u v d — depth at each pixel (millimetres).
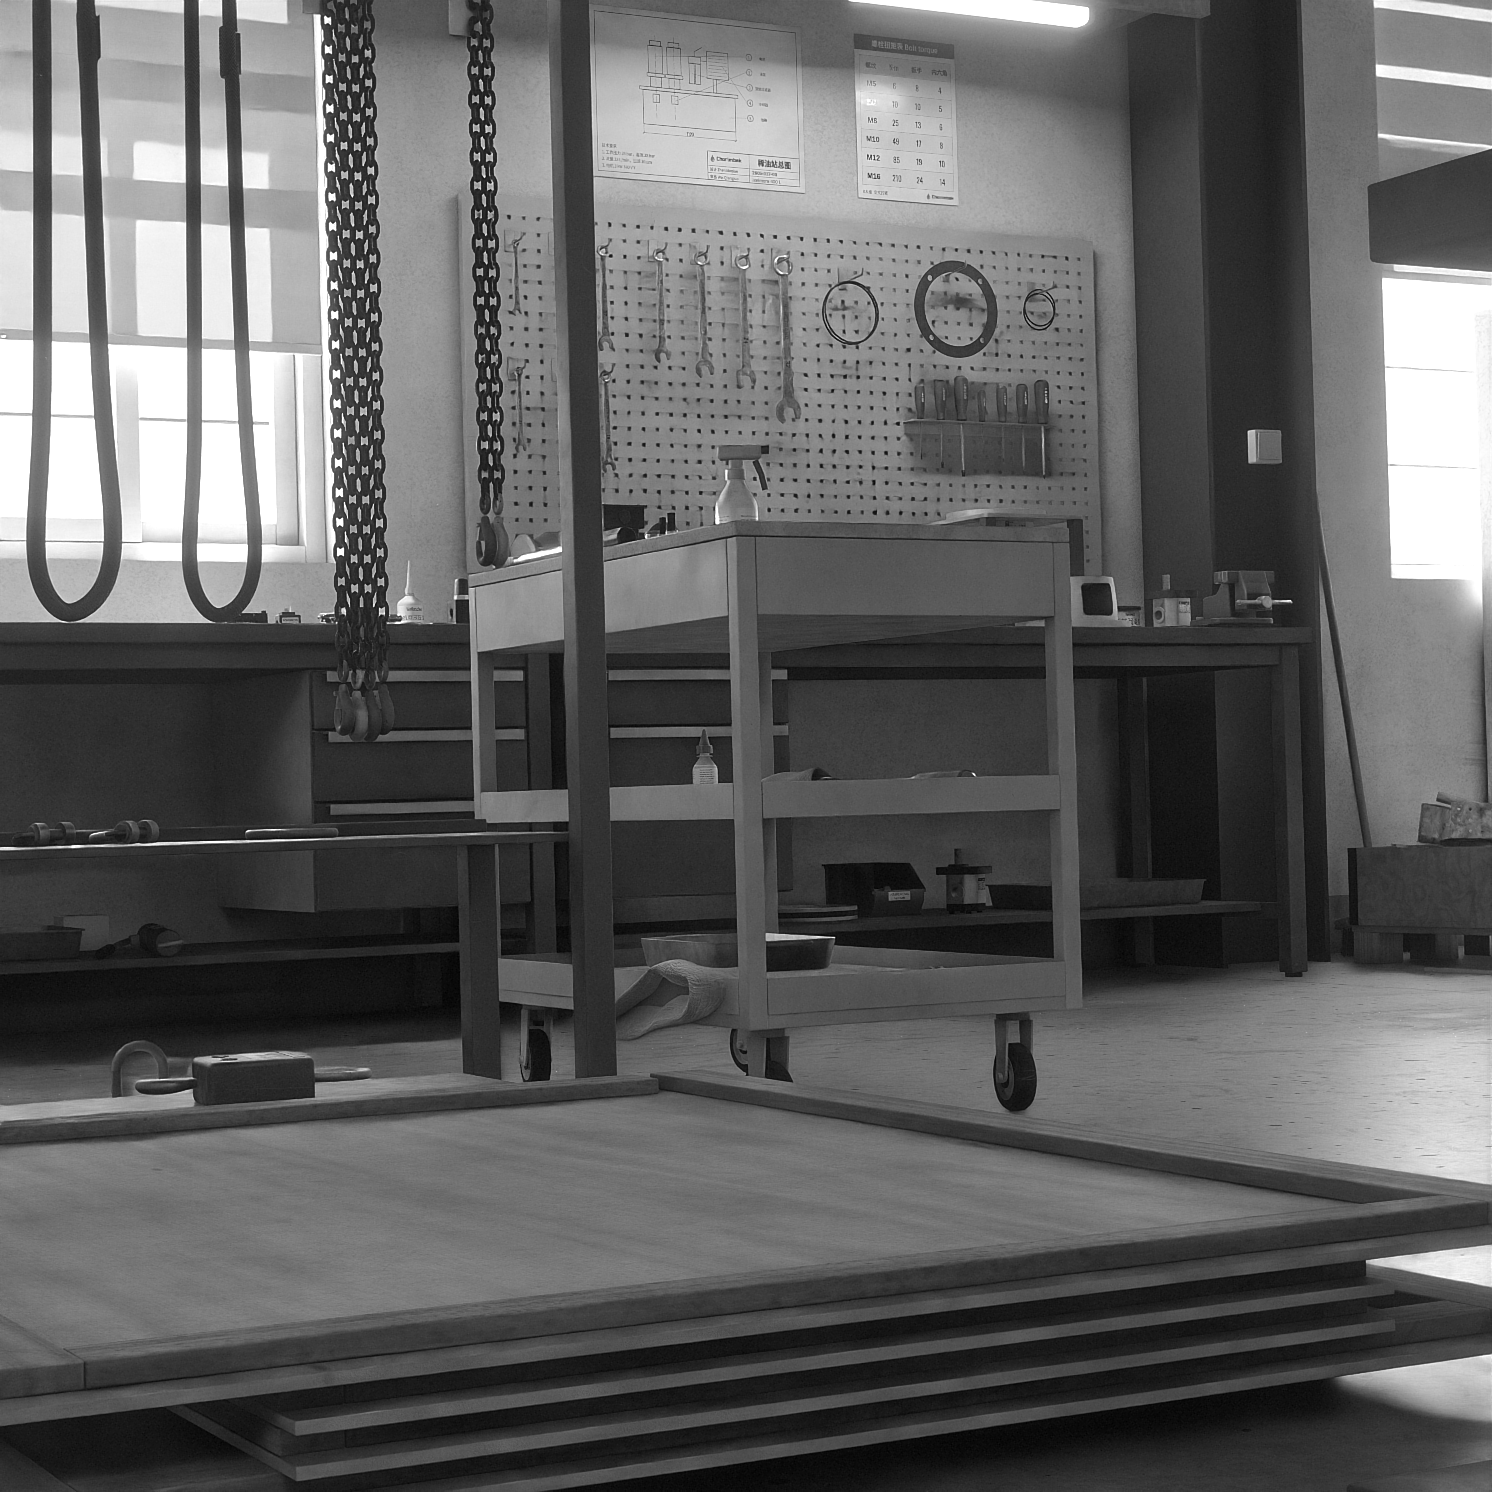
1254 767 7953
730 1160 2797
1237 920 7913
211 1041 6149
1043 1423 2204
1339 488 8312
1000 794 4293
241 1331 1837
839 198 7583
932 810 4239
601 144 7270
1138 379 7997
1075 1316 2069
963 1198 2490
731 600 4118
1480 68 8662
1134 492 7985
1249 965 7810
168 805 6720
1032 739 7811
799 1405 1943
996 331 7764
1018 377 7792
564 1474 1864
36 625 5821
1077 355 7881
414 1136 3075
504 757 6308
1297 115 7913
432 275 7056
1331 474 8300
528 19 7191
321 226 7048
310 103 6976
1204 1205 2408
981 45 7797
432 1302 2036
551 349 7168
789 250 7482
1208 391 7738
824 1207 2458
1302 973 7416
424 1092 3360
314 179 6976
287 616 6452
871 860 7573
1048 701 4364
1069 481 7858
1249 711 7950
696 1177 2677
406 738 6171
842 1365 1959
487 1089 3376
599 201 7266
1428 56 8572
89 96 3480
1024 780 4313
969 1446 2133
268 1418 1825
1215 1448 2105
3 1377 1732
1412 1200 2275
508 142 7157
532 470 7136
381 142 7005
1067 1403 2041
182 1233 2405
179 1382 1772
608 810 3664
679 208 7368
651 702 6473
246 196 6895
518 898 6314
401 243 7021
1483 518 8492
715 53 7425
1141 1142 2698
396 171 7020
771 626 4405
